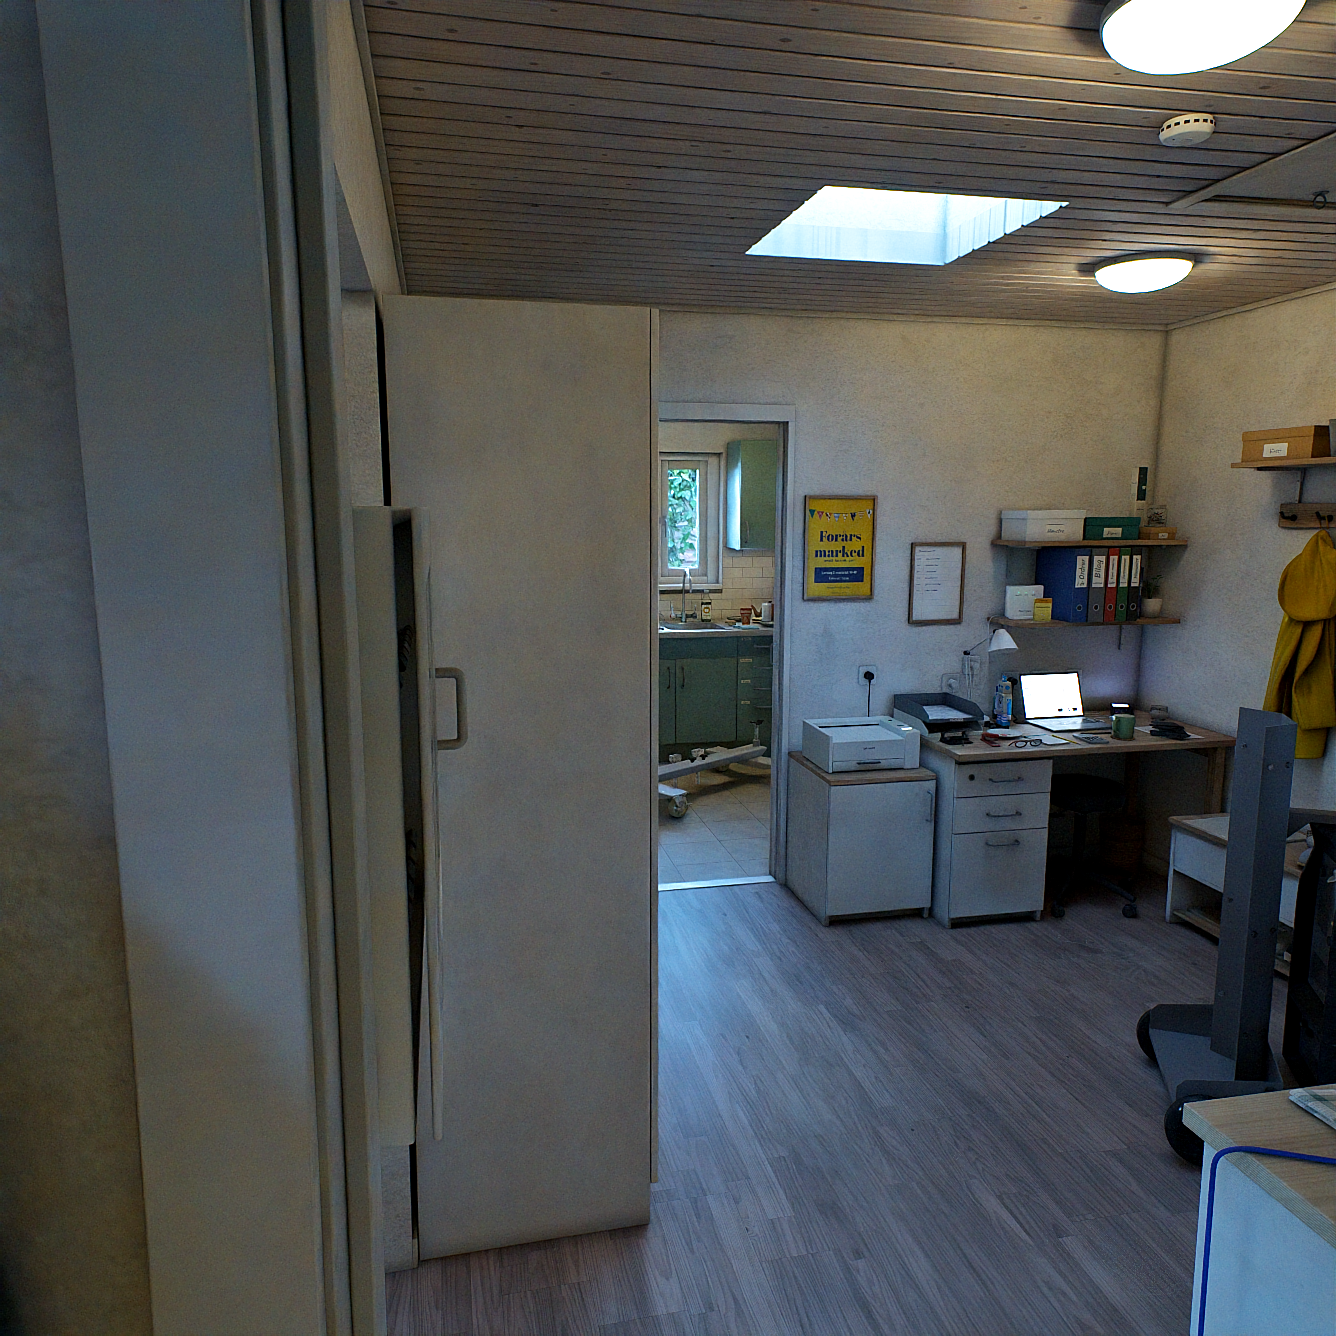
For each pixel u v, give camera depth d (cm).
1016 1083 298.1
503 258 330.0
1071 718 451.5
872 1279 222.9
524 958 222.6
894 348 427.5
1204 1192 133.6
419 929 88.0
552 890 221.7
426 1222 227.1
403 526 91.9
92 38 33.9
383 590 55.0
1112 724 414.0
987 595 454.9
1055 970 370.5
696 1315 212.9
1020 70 189.7
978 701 462.1
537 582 210.5
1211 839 385.9
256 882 39.3
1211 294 388.5
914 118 212.3
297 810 39.5
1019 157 236.0
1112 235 303.6
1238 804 280.6
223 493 36.9
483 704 212.0
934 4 165.0
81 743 38.5
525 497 207.3
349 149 146.4
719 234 300.6
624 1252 230.5
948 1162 262.2
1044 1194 250.6
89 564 37.6
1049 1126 277.7
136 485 36.2
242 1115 40.6
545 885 221.1
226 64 34.9
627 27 172.4
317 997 41.9
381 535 54.5
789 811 444.9
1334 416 372.1
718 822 542.3
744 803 577.3
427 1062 221.4
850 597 438.9
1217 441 426.8
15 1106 40.0
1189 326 440.8
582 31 174.6
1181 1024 302.6
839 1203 246.7
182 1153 40.3
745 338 413.0
